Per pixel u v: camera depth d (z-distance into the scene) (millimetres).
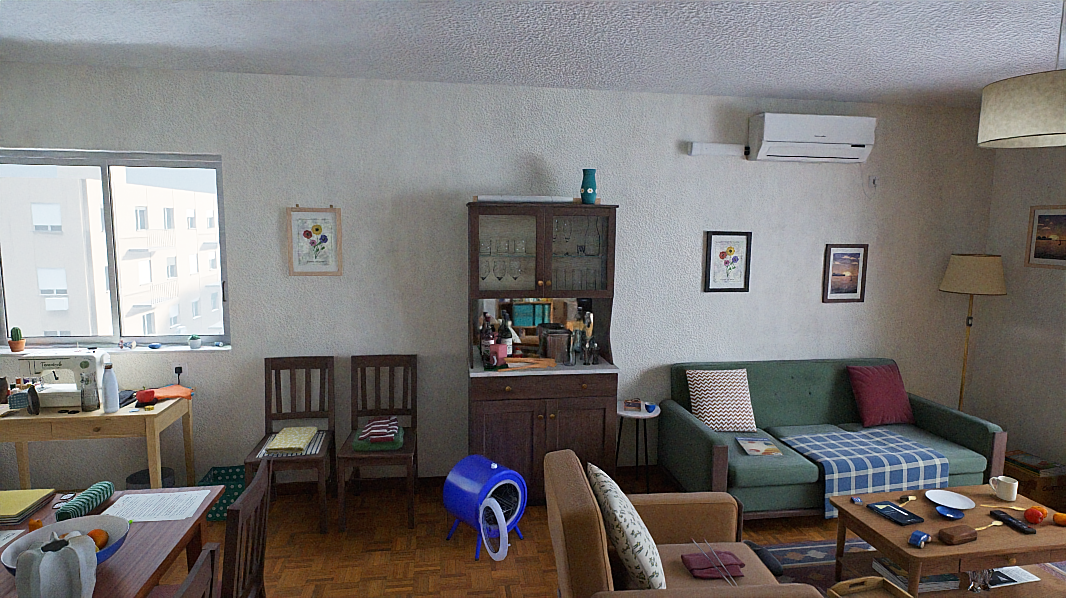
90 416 3046
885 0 2237
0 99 3289
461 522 3470
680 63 3146
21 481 3456
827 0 2244
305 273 3629
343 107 3570
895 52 2902
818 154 3912
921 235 4279
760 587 1917
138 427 3113
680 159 3933
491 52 2984
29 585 1426
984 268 3922
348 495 3794
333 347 3731
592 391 3596
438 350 3836
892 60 3042
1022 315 4103
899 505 2836
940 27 2532
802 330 4223
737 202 4031
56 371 3500
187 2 2344
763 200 4058
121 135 3403
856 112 4086
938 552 2434
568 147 3808
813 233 4145
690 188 3967
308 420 3761
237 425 3698
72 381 3520
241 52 3037
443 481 3935
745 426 3775
